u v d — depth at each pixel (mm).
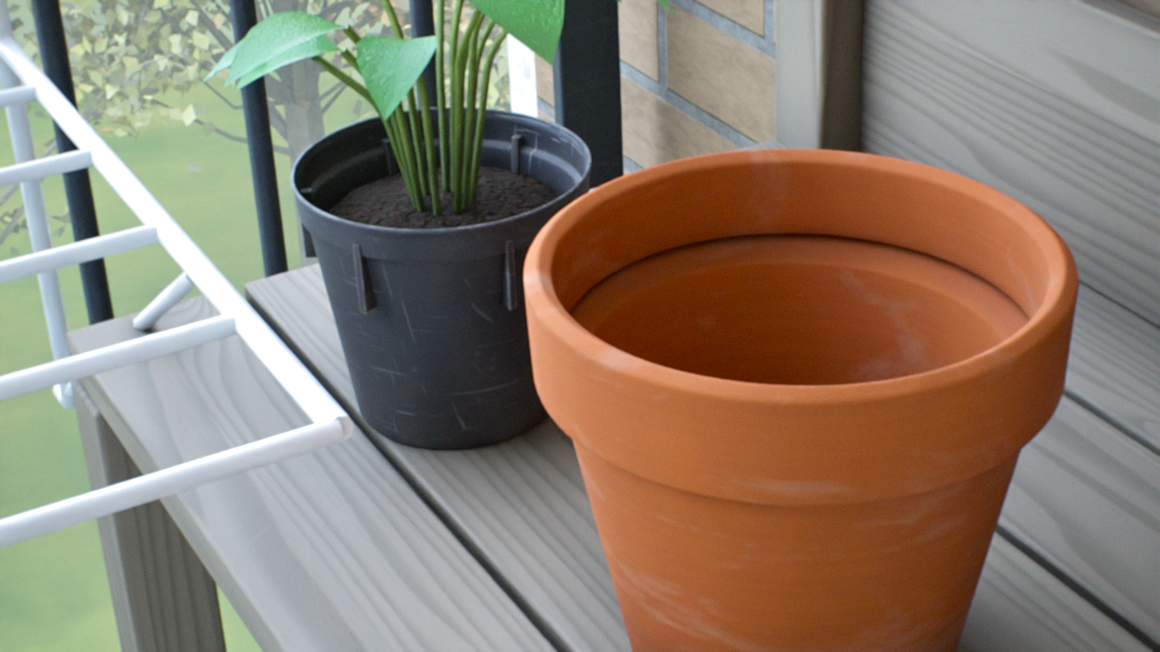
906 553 546
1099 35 792
